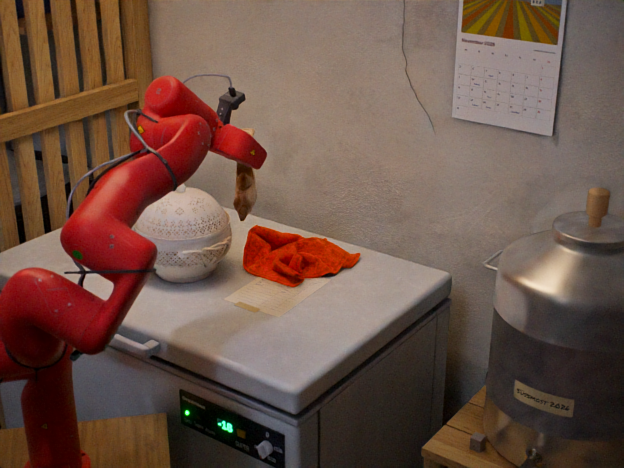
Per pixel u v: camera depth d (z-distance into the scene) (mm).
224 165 2628
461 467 1912
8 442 1869
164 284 2117
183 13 2527
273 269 2169
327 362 1815
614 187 1973
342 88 2300
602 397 1757
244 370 1795
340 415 1889
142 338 1945
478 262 2231
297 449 1787
